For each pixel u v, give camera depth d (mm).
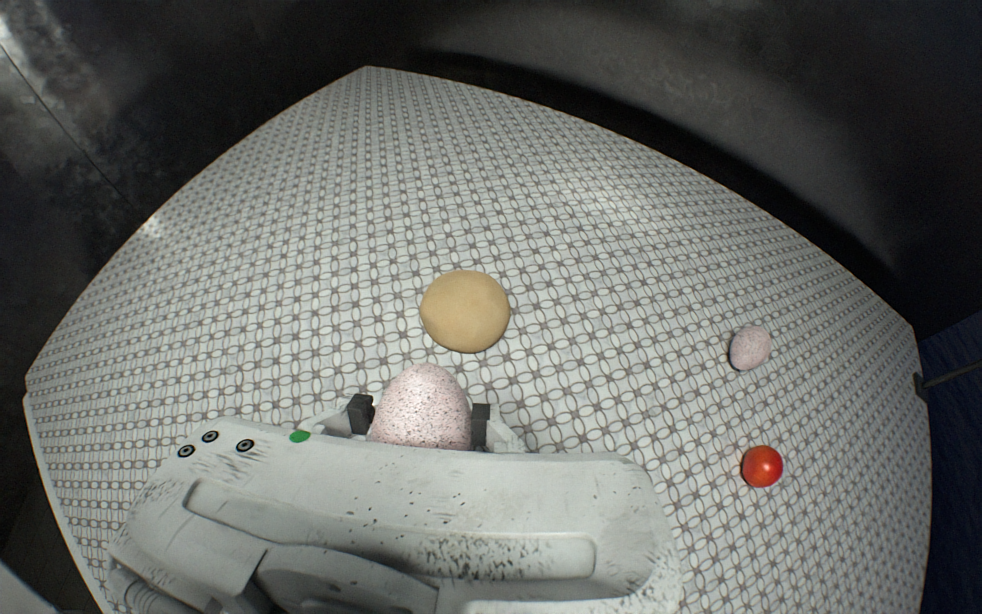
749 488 305
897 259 456
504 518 87
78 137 616
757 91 476
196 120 1064
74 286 815
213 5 800
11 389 570
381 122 650
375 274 445
